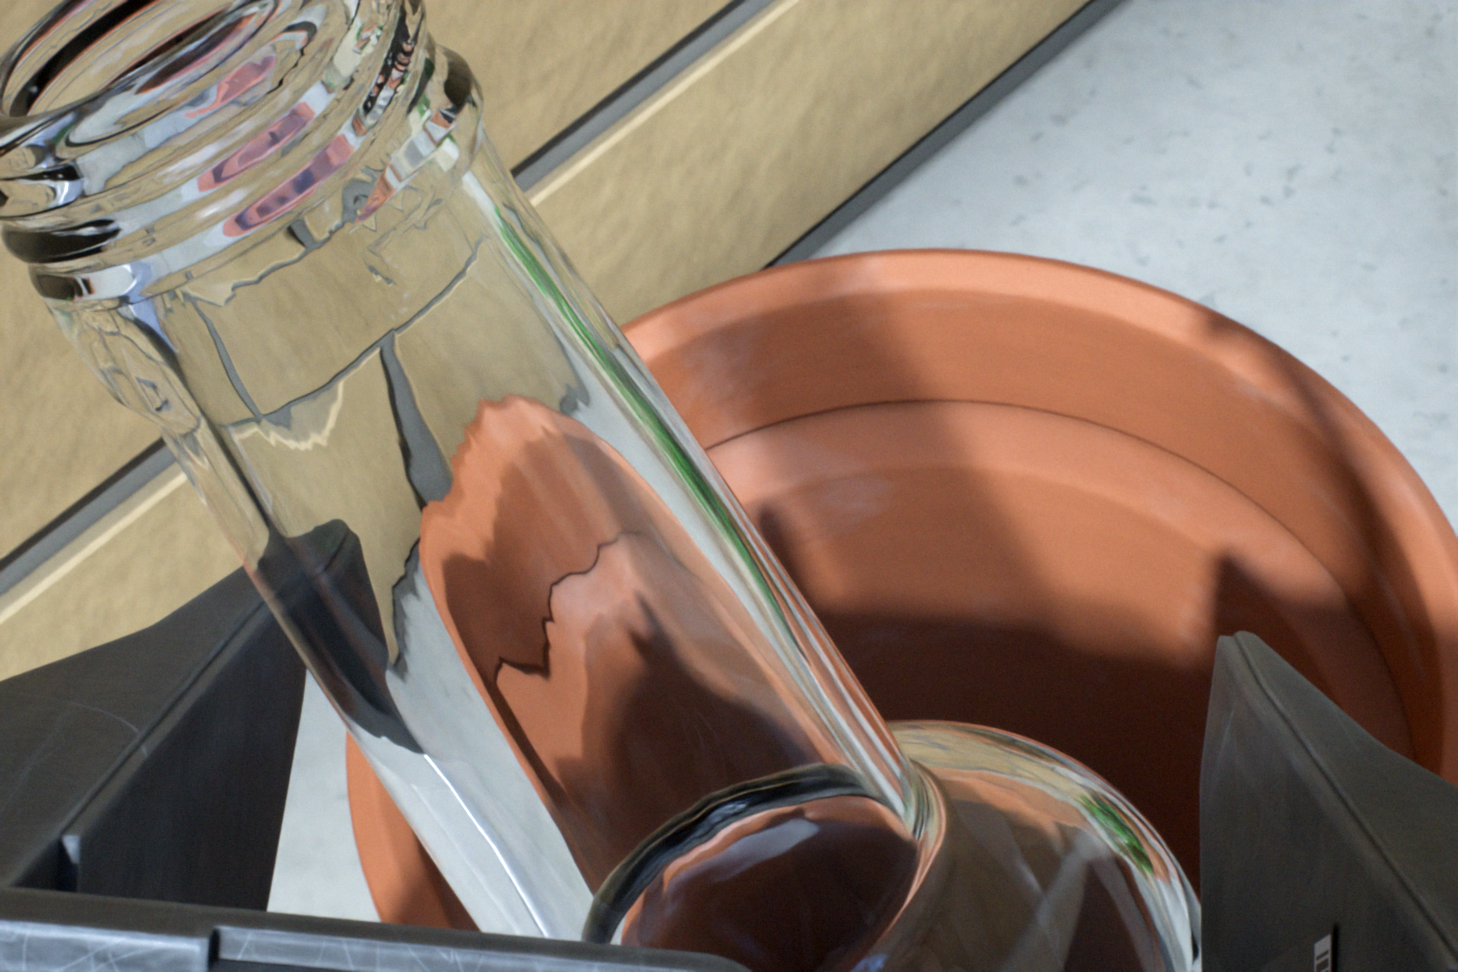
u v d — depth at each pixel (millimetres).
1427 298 660
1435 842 200
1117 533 507
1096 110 698
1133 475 502
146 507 575
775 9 633
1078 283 485
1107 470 504
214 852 218
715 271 666
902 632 533
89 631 582
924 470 510
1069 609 522
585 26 590
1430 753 449
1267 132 690
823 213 684
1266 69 701
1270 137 689
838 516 515
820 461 510
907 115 687
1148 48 708
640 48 606
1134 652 520
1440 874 195
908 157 702
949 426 510
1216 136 691
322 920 170
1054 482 506
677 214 645
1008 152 693
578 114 603
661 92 622
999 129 697
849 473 510
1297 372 470
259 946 168
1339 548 476
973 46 691
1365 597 473
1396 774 214
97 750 194
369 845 438
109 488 570
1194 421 489
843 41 655
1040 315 489
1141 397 493
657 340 486
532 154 605
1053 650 529
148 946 166
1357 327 657
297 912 598
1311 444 469
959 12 680
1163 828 537
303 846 606
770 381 500
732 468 509
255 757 229
